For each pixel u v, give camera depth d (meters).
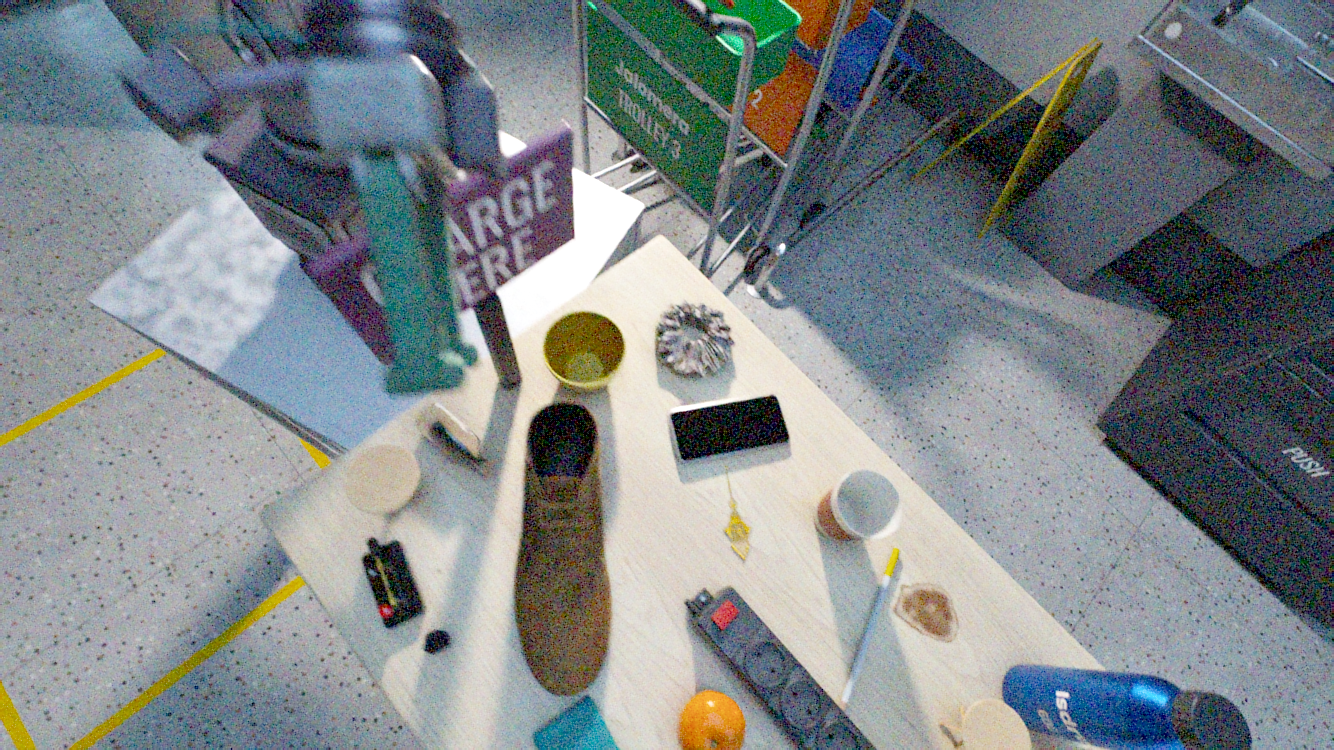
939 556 0.700
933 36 2.178
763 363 0.771
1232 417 1.544
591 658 0.574
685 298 0.795
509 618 0.615
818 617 0.655
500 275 0.518
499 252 0.490
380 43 0.222
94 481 1.476
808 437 0.739
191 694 1.332
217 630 1.386
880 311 1.990
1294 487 1.534
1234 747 0.448
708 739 0.554
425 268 0.246
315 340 0.756
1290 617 1.750
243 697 1.342
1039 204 2.026
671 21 1.142
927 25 2.170
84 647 1.340
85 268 1.689
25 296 1.635
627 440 0.707
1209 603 1.734
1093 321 2.093
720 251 2.001
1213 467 1.642
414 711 0.572
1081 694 0.546
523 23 2.306
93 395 1.556
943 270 2.095
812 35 1.260
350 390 0.737
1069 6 1.822
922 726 0.625
